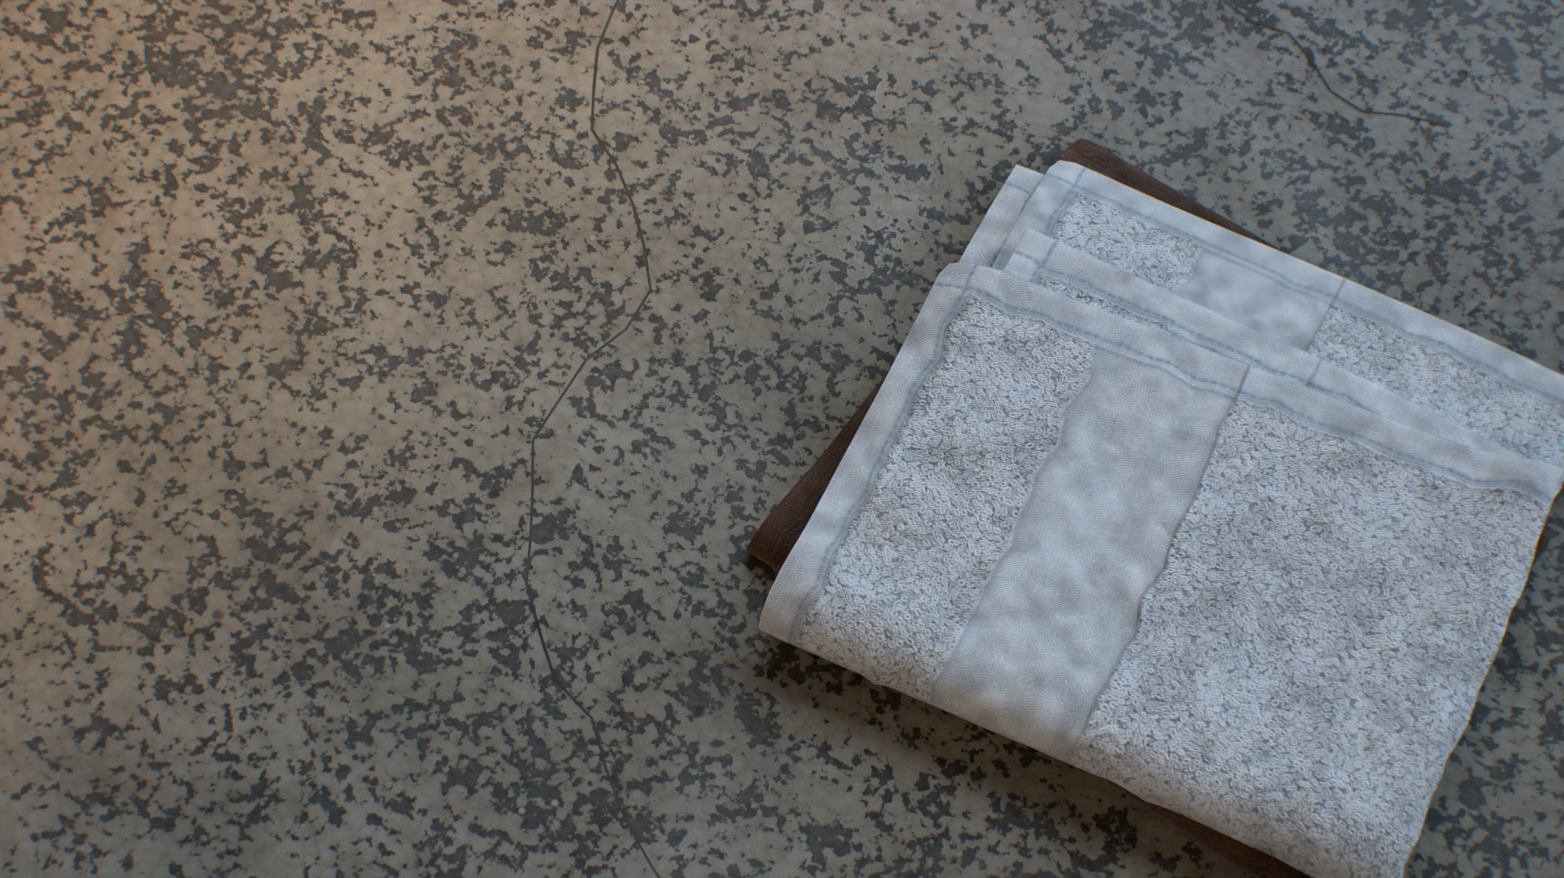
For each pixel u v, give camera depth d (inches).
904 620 29.11
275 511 30.76
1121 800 29.31
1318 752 28.49
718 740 29.55
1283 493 30.00
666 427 31.35
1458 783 29.47
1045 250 31.60
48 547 30.49
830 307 32.15
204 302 32.03
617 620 30.20
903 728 29.65
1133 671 28.92
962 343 30.82
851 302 32.19
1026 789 29.35
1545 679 30.07
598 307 32.09
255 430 31.24
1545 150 33.39
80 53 33.68
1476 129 33.52
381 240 32.47
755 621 30.22
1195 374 30.69
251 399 31.43
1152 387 30.60
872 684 29.89
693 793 29.26
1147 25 34.17
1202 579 29.49
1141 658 29.01
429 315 32.00
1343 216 32.88
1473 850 29.11
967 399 30.48
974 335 30.87
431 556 30.53
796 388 31.63
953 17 34.18
